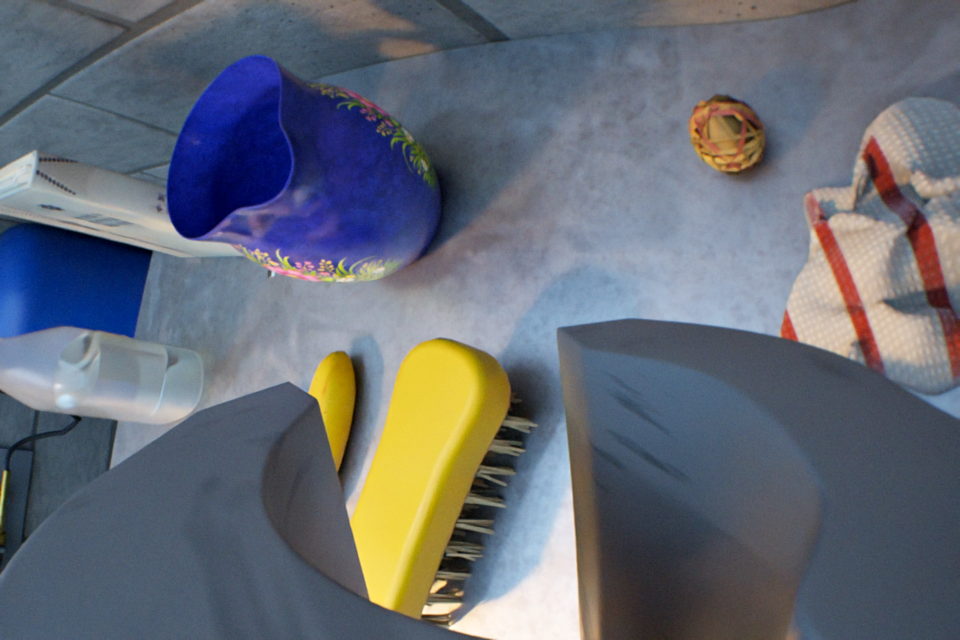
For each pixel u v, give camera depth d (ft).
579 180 1.003
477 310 1.141
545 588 1.014
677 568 0.233
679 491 0.219
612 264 0.961
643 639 0.273
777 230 0.765
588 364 0.254
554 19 0.979
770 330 0.779
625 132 0.939
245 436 0.240
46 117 2.073
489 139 1.134
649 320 0.296
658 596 0.252
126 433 1.997
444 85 1.214
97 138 2.289
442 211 1.206
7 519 5.066
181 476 0.213
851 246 0.572
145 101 1.838
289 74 0.936
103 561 0.169
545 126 1.049
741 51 0.778
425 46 1.228
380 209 1.040
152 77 1.638
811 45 0.701
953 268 0.521
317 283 1.438
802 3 0.693
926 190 0.515
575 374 0.288
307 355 1.444
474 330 1.144
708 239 0.846
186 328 1.800
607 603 0.298
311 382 1.429
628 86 0.930
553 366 1.031
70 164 1.197
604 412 0.253
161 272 1.929
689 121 0.781
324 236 1.037
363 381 1.323
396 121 1.073
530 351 1.062
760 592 0.168
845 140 0.677
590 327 0.305
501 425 1.079
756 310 0.794
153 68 1.572
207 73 1.572
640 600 0.267
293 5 1.151
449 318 1.183
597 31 0.965
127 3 1.198
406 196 1.062
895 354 0.575
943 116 0.540
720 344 0.216
